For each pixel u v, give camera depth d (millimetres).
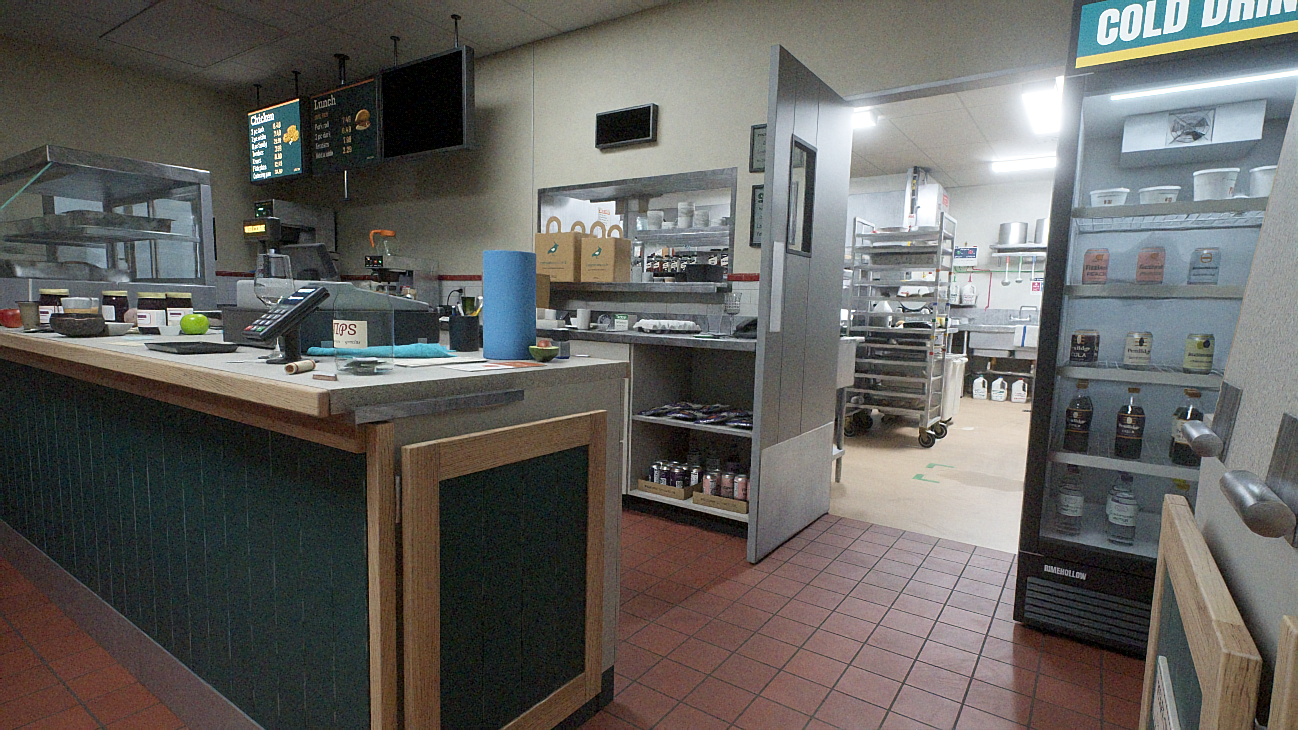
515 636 1302
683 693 1740
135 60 4723
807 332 2854
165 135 5123
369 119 4338
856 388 5718
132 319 2397
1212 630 526
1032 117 5194
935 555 2781
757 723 1625
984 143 6298
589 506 1455
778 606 2261
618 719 1625
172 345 1619
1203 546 702
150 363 1348
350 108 4452
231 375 1144
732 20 3338
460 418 1206
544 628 1372
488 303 1564
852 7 2993
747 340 2829
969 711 1703
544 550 1351
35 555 2246
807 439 2966
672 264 6716
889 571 2595
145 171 2603
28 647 1894
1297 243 540
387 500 1058
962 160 7015
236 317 1750
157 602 1628
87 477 1872
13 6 3902
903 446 5009
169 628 1594
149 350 1553
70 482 1968
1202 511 932
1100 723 1674
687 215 3640
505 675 1289
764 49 3251
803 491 2981
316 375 1104
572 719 1565
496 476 1222
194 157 5293
